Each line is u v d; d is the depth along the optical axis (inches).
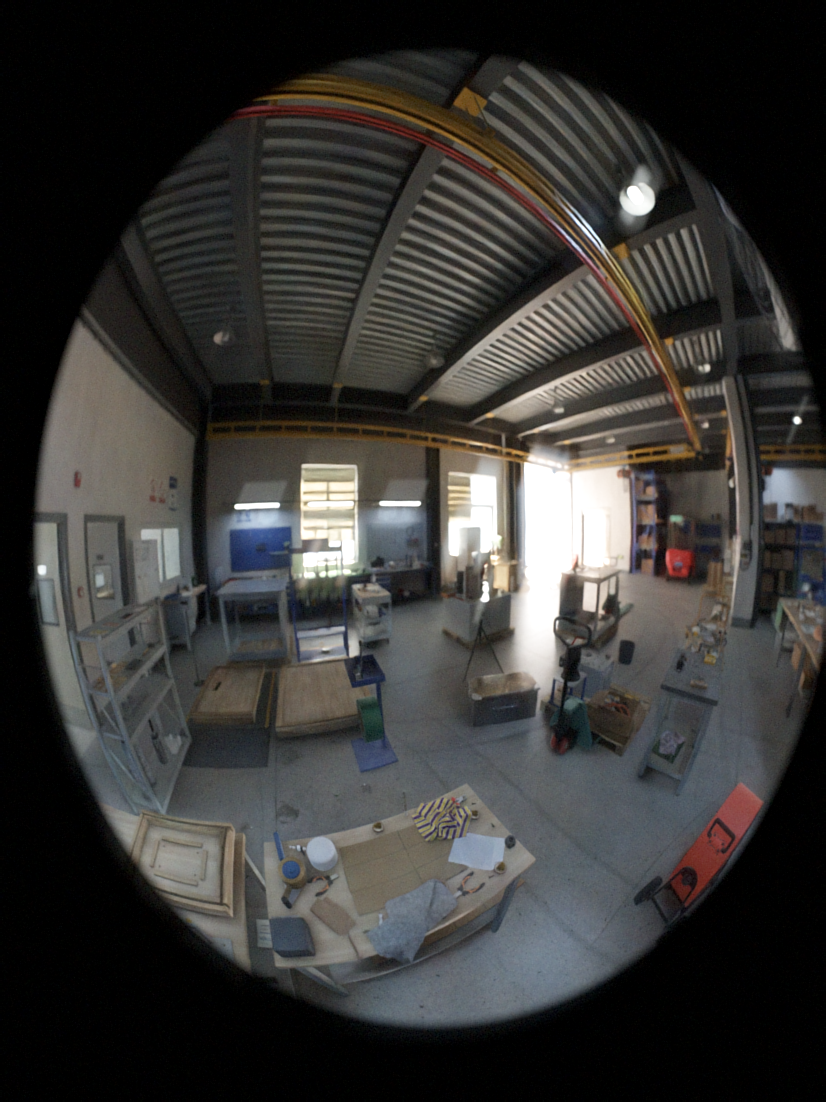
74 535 34.03
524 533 411.96
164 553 131.68
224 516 213.26
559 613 187.84
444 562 341.05
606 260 46.32
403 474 310.14
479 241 101.79
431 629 218.53
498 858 24.98
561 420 304.73
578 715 80.88
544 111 24.99
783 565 78.31
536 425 348.63
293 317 145.95
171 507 142.92
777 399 80.48
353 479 283.51
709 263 46.85
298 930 10.51
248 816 46.18
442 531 338.23
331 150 44.05
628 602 237.21
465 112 28.10
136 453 86.79
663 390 179.14
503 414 352.35
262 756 71.91
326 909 15.37
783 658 48.66
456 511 349.81
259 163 34.81
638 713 72.64
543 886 33.95
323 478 267.18
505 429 379.77
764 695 43.52
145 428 93.62
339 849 25.52
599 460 416.55
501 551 388.62
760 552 95.82
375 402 283.25
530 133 37.40
